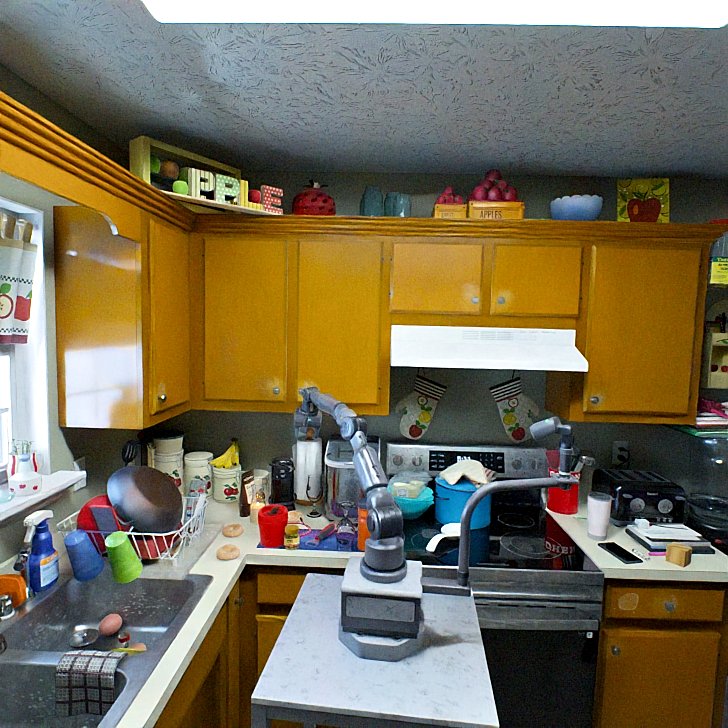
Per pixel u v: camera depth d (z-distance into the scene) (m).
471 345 1.920
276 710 1.041
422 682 1.101
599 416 1.961
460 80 1.373
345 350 1.953
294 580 1.715
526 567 1.641
